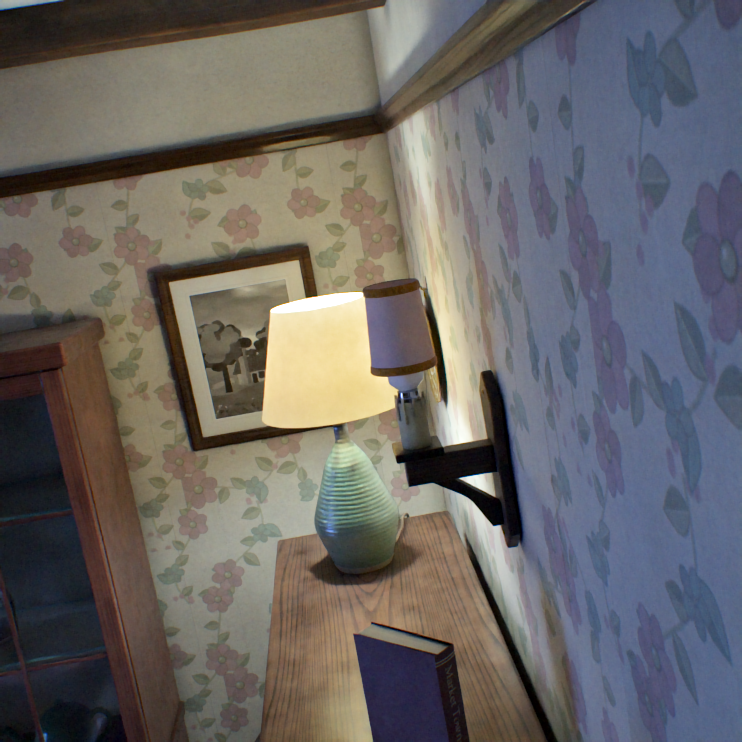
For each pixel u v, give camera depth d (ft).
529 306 3.186
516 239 3.204
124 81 7.268
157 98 7.303
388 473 7.979
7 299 7.552
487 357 4.292
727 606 1.863
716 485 1.800
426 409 4.162
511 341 3.630
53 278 7.535
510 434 4.041
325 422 5.401
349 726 4.287
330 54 7.296
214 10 5.657
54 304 7.576
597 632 3.058
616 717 3.016
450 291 5.181
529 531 4.007
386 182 7.503
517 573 4.578
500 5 2.522
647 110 1.811
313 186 7.484
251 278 7.526
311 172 7.462
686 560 2.053
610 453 2.503
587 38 2.093
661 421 2.047
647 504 2.259
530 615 4.410
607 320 2.311
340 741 4.188
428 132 4.934
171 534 7.998
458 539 6.133
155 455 7.857
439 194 4.930
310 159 7.442
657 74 1.733
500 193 3.338
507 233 3.338
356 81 7.343
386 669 3.758
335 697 4.541
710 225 1.615
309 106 7.364
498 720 4.142
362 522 5.724
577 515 3.032
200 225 7.504
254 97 7.332
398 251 7.615
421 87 4.508
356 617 5.308
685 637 2.162
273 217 7.518
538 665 4.448
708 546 1.904
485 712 4.216
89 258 7.517
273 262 7.490
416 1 4.553
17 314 7.579
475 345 4.601
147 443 7.834
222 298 7.552
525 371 3.458
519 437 3.834
